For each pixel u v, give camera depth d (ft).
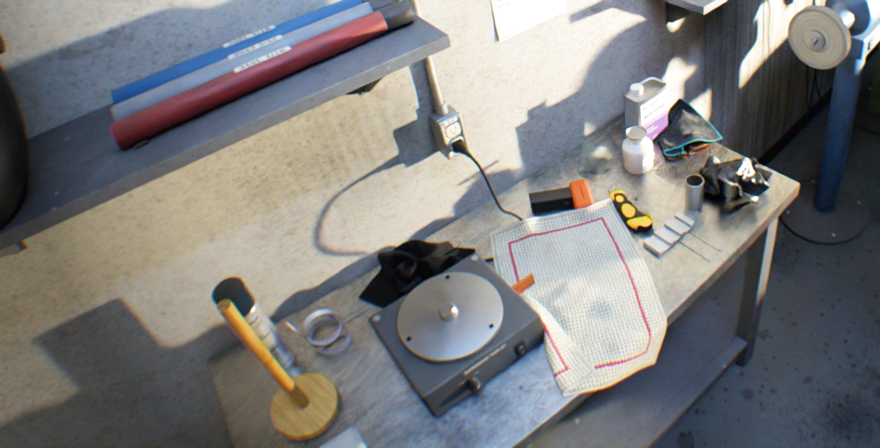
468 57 3.978
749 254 4.549
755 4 6.616
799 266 6.438
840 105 6.321
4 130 1.577
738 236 3.787
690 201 4.042
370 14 2.814
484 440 2.554
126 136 1.984
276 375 2.471
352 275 3.714
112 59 2.364
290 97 2.363
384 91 3.574
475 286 3.219
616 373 2.948
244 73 2.361
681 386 4.675
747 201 4.093
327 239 3.510
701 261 3.624
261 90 2.435
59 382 2.288
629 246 3.812
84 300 2.389
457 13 3.821
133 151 2.008
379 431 2.588
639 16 5.164
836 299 5.889
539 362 3.013
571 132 4.944
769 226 4.277
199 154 2.059
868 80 9.936
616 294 3.398
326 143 3.362
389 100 3.616
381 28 2.813
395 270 3.576
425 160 3.937
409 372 2.705
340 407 2.716
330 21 2.804
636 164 4.474
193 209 2.816
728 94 6.740
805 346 5.396
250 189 3.056
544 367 2.979
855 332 5.429
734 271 6.528
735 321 5.279
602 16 4.824
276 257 3.262
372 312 3.382
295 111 2.336
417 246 3.865
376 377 2.921
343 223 3.574
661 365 4.915
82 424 2.397
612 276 3.538
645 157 4.458
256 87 2.404
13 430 2.068
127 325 2.592
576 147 4.918
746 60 6.828
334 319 3.277
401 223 3.918
